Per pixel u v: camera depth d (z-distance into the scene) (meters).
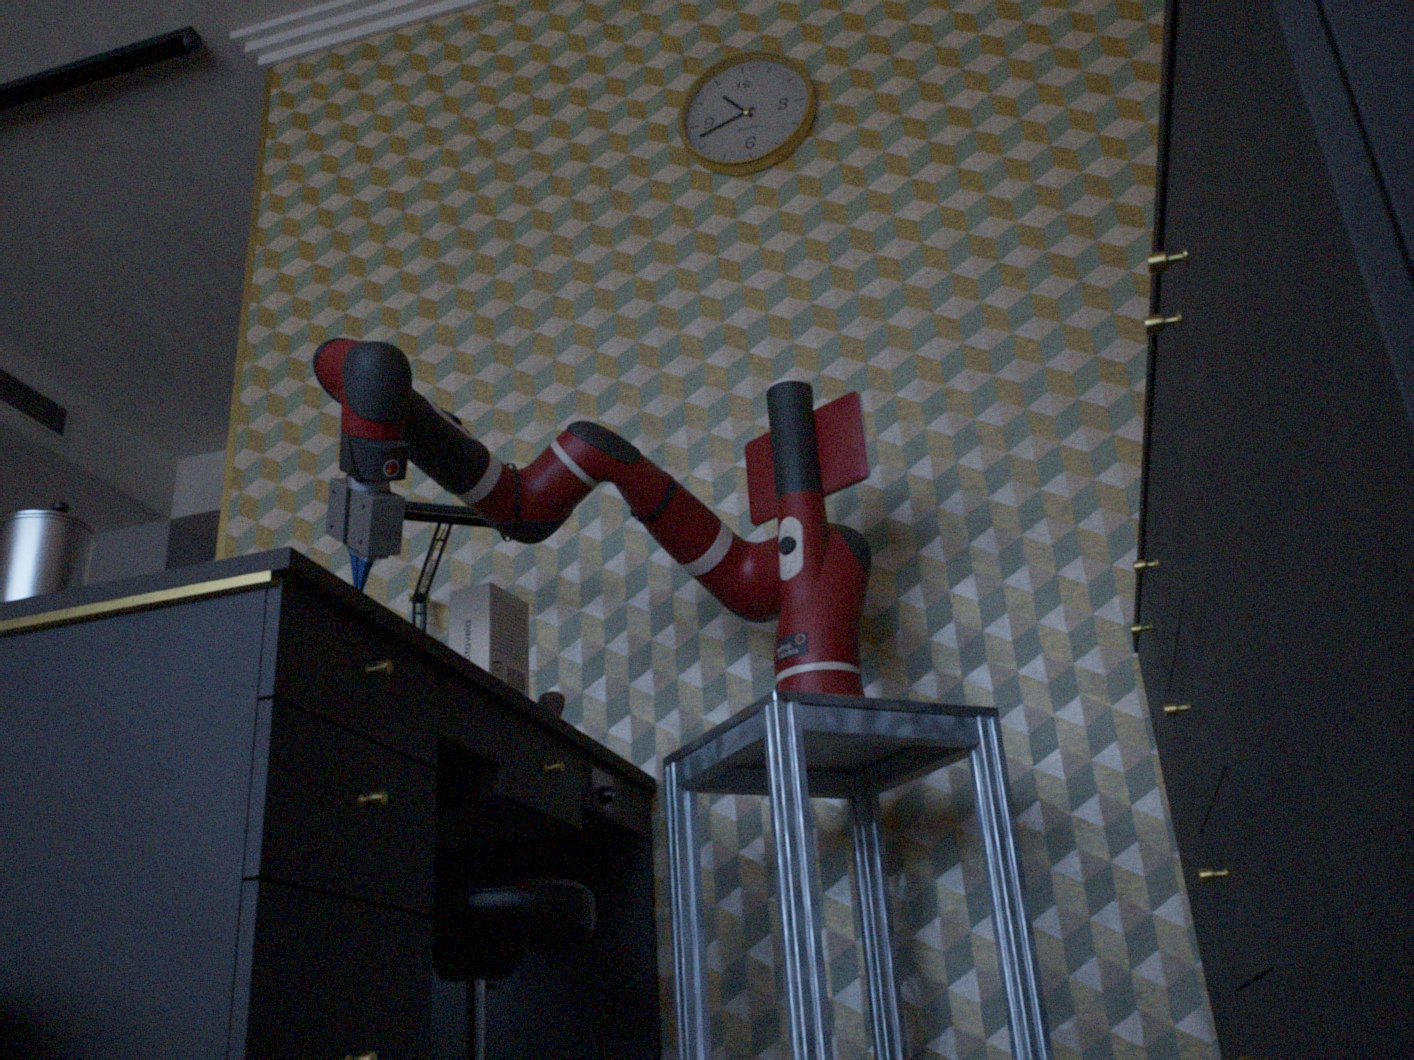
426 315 3.028
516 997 2.317
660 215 2.939
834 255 2.761
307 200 3.289
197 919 1.222
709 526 2.145
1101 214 2.612
